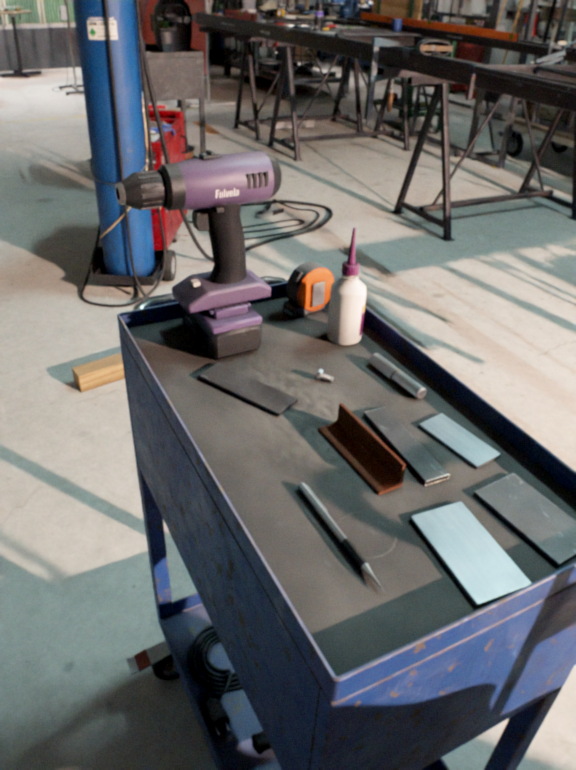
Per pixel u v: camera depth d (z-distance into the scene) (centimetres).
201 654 122.8
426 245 347.8
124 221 264.7
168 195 72.9
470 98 246.7
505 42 421.9
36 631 140.8
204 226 78.8
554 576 52.8
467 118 667.5
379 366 82.9
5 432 200.0
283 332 91.6
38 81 798.4
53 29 872.4
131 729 123.2
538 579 55.5
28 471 185.2
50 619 143.6
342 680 44.6
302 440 71.0
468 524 60.3
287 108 675.1
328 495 63.8
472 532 59.4
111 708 126.7
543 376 238.4
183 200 73.8
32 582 152.1
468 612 52.5
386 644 49.8
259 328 84.8
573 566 53.7
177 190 72.7
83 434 200.6
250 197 77.8
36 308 271.3
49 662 134.6
